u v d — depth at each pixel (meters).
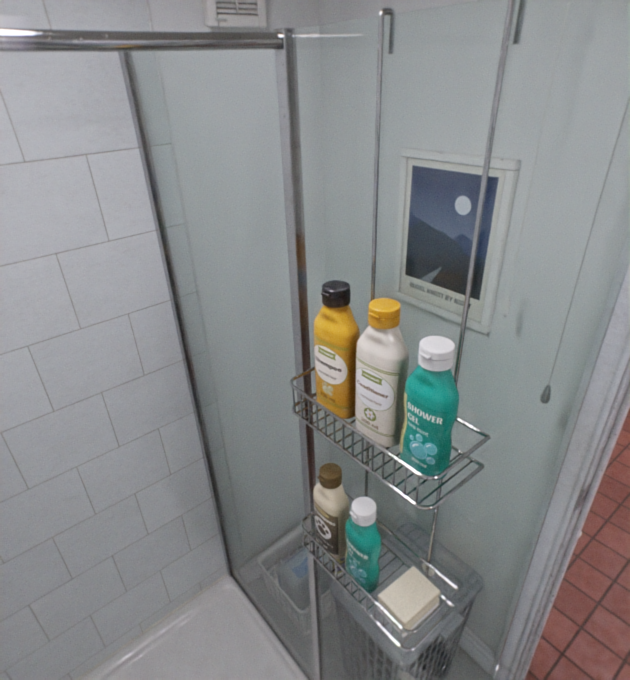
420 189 1.218
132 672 1.706
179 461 1.583
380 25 0.503
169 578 1.773
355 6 1.193
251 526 1.982
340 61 1.291
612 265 0.945
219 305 1.454
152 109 1.110
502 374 1.246
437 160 1.143
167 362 1.405
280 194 1.438
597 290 0.984
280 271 1.555
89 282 1.172
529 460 1.278
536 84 0.935
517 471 1.324
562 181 0.961
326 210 1.558
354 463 1.995
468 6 0.983
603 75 0.848
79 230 1.112
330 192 1.511
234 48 0.592
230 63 1.191
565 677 1.740
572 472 1.170
